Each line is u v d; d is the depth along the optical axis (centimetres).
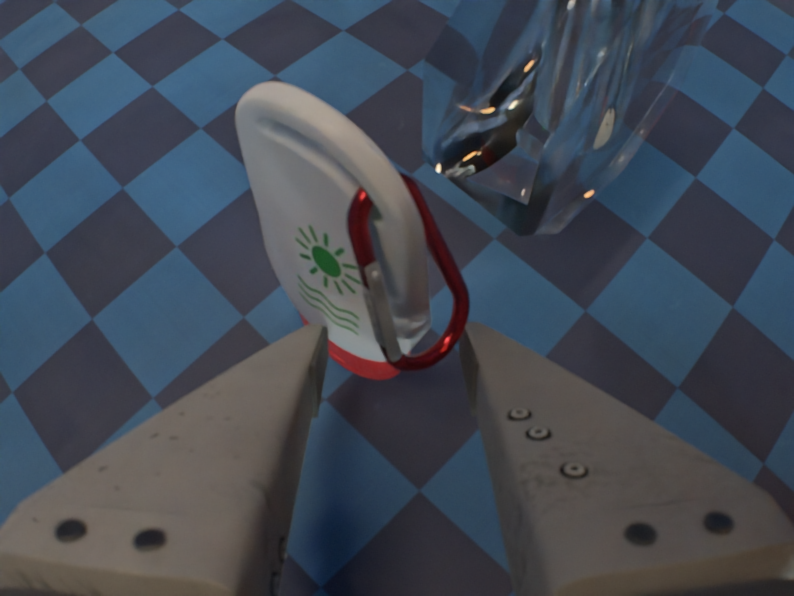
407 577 16.6
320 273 14.7
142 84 25.8
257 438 9.8
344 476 18.0
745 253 21.0
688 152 23.1
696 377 18.9
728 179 22.5
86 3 29.3
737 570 6.5
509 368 12.7
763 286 20.3
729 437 17.9
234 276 21.1
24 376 19.6
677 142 23.4
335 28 26.9
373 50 26.0
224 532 7.3
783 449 17.6
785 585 5.5
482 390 12.6
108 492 8.0
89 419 18.9
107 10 28.8
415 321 14.5
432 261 21.1
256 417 10.6
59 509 7.4
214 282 21.1
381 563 16.8
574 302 20.3
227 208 22.4
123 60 26.7
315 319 17.0
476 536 17.0
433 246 12.8
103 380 19.5
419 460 18.1
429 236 12.5
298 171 12.2
